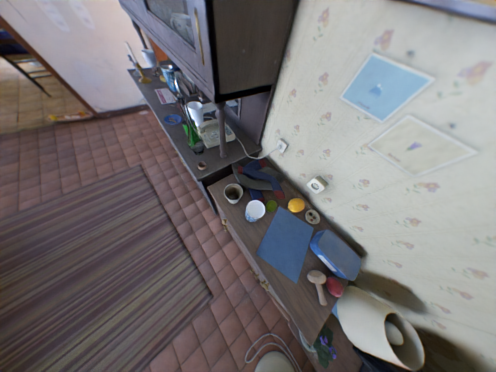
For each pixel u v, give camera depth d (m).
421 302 0.470
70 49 1.351
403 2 0.229
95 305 0.938
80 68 1.471
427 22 0.221
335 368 0.547
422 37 0.231
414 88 0.260
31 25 1.156
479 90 0.214
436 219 0.331
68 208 1.231
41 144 1.538
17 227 1.101
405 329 0.421
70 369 0.789
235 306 1.053
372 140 0.357
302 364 0.944
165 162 1.666
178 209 1.384
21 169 1.357
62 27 1.243
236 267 1.192
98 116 1.877
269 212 0.626
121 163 1.565
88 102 1.699
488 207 0.262
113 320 0.914
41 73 2.224
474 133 0.236
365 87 0.315
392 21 0.247
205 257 1.196
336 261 0.497
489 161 0.237
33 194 1.253
